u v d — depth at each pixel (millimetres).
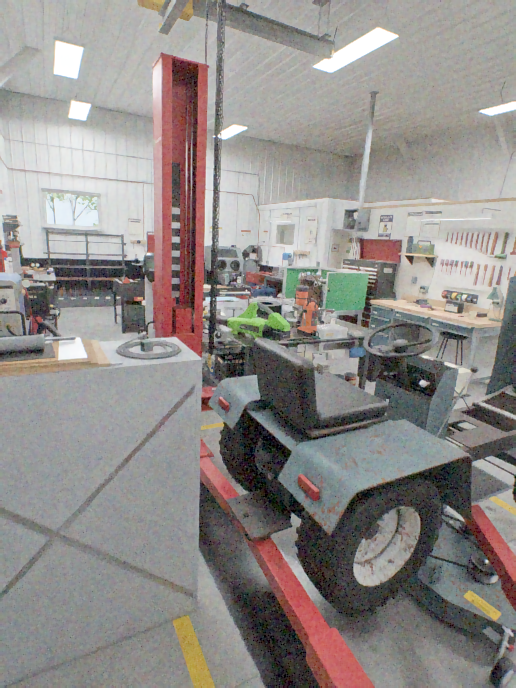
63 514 1400
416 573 1491
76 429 1344
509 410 2436
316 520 1186
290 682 1539
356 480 1188
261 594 1920
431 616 1857
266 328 3147
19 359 1259
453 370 1761
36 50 5764
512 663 1546
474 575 1870
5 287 2640
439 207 5652
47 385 1264
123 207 9116
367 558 1468
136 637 1683
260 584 1976
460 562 1959
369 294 6359
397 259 6296
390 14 4429
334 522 1135
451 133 8774
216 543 2227
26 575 1394
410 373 1852
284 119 8488
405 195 10065
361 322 6571
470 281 5295
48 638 1498
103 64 6193
